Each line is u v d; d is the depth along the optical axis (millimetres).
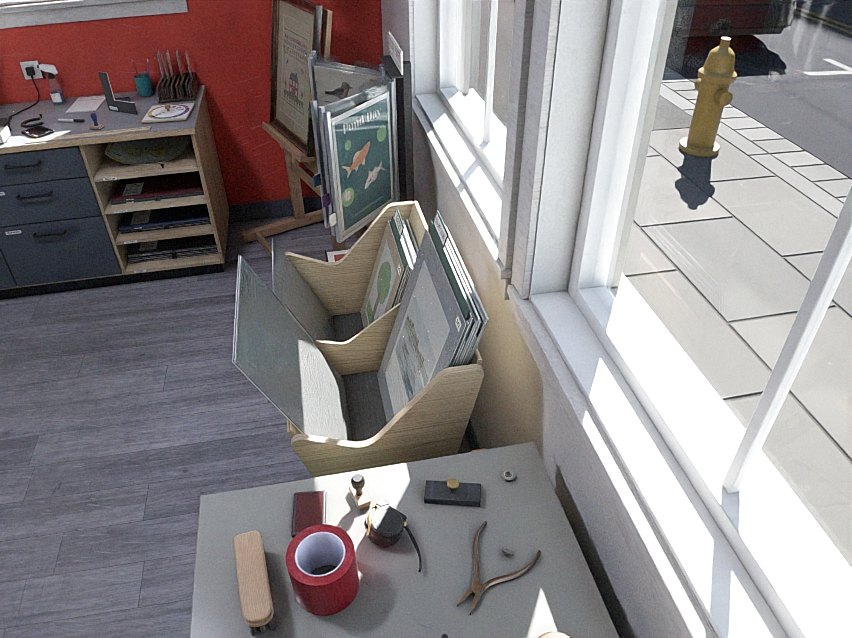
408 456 1474
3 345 2789
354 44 3201
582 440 1194
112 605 1836
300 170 3266
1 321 2929
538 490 1255
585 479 1241
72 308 3007
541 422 1472
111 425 2409
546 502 1232
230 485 2189
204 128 3038
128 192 2982
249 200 3599
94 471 2233
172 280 3189
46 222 2817
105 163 2897
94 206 2820
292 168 3353
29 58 2916
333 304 2103
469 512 1215
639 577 1049
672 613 918
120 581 1898
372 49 3235
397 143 2219
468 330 1324
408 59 2460
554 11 1068
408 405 1387
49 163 2662
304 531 1069
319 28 2546
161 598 1857
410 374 1608
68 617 1803
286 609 1061
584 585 1093
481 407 2074
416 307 1626
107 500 2135
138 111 2871
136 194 2965
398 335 1742
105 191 2916
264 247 3367
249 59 3140
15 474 2217
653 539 955
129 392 2552
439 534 1177
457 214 2054
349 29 3152
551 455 1430
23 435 2365
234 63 3136
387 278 1882
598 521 1201
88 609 1824
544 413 1442
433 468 1300
